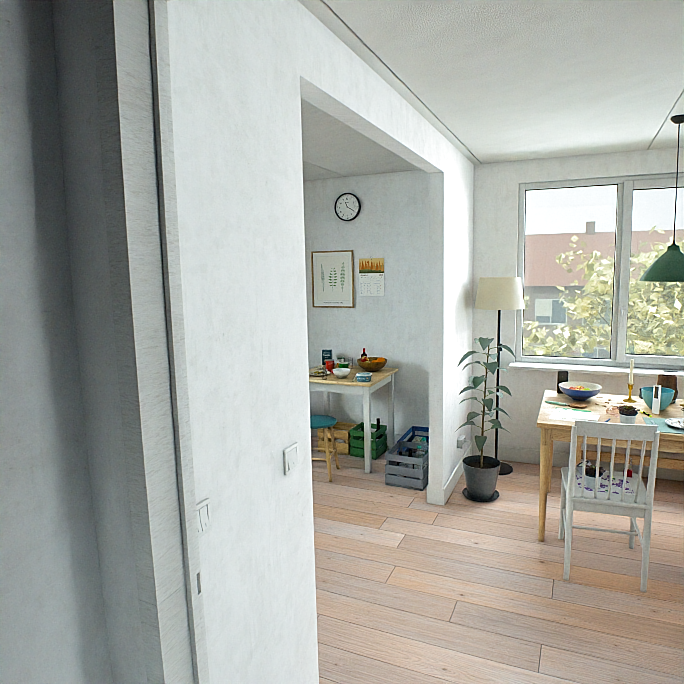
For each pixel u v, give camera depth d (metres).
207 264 1.227
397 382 4.740
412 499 3.717
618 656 2.148
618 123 2.995
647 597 2.531
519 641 2.264
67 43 0.828
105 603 0.976
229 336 1.316
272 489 1.533
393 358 4.725
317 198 4.821
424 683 2.046
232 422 1.341
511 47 1.925
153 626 0.914
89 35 0.807
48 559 0.869
